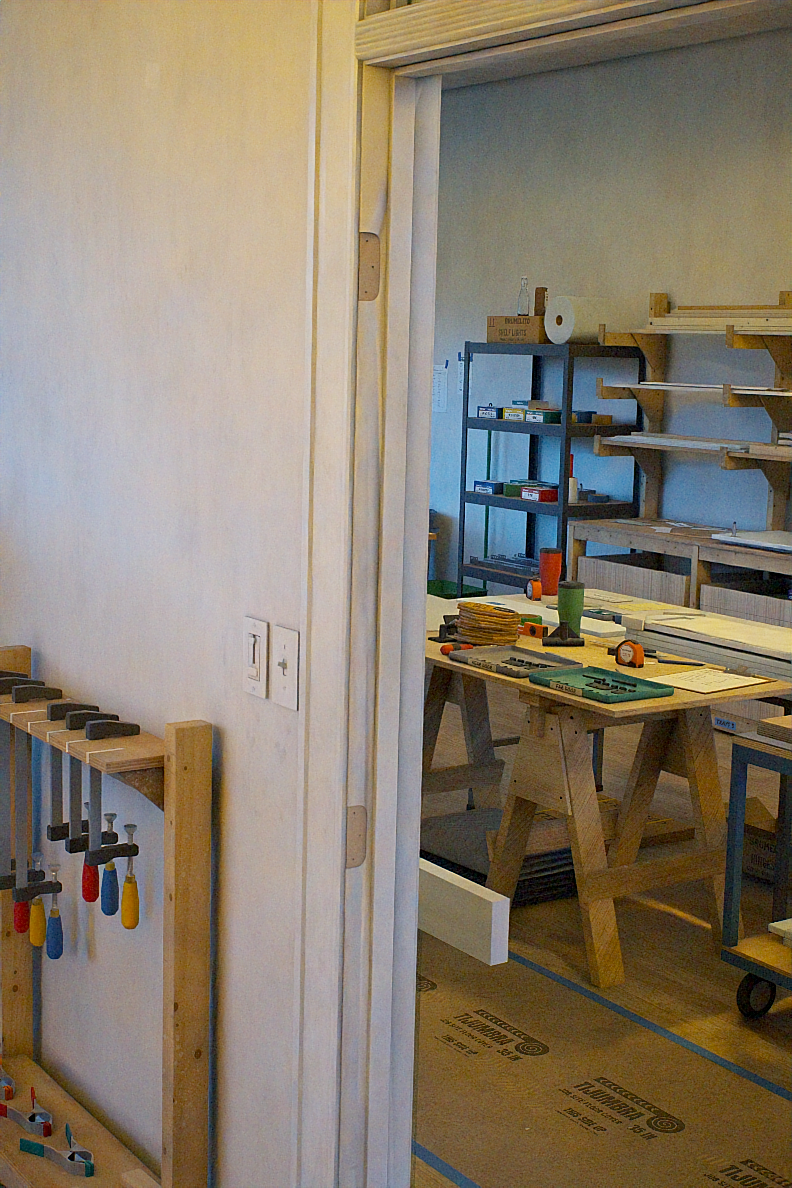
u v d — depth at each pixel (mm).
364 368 2247
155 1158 2920
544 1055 4074
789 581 7831
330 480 2294
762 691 4583
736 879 4257
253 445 2488
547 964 4673
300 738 2386
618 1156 3577
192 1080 2671
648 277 8554
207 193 2557
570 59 8692
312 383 2305
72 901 3156
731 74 8005
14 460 3261
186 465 2669
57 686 3153
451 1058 4043
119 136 2795
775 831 5624
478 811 5535
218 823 2652
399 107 2212
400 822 2382
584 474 9053
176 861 2602
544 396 9290
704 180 8191
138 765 2585
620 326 8748
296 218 2350
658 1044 4156
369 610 2304
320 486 2310
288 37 2338
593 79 8806
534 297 8747
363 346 2242
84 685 3050
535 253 9280
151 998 2895
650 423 8465
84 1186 2792
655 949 4812
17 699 2943
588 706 4371
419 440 2313
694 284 8289
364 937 2374
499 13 1934
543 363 9280
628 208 8645
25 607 3260
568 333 8417
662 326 8191
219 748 2634
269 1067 2563
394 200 2227
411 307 2276
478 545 9871
